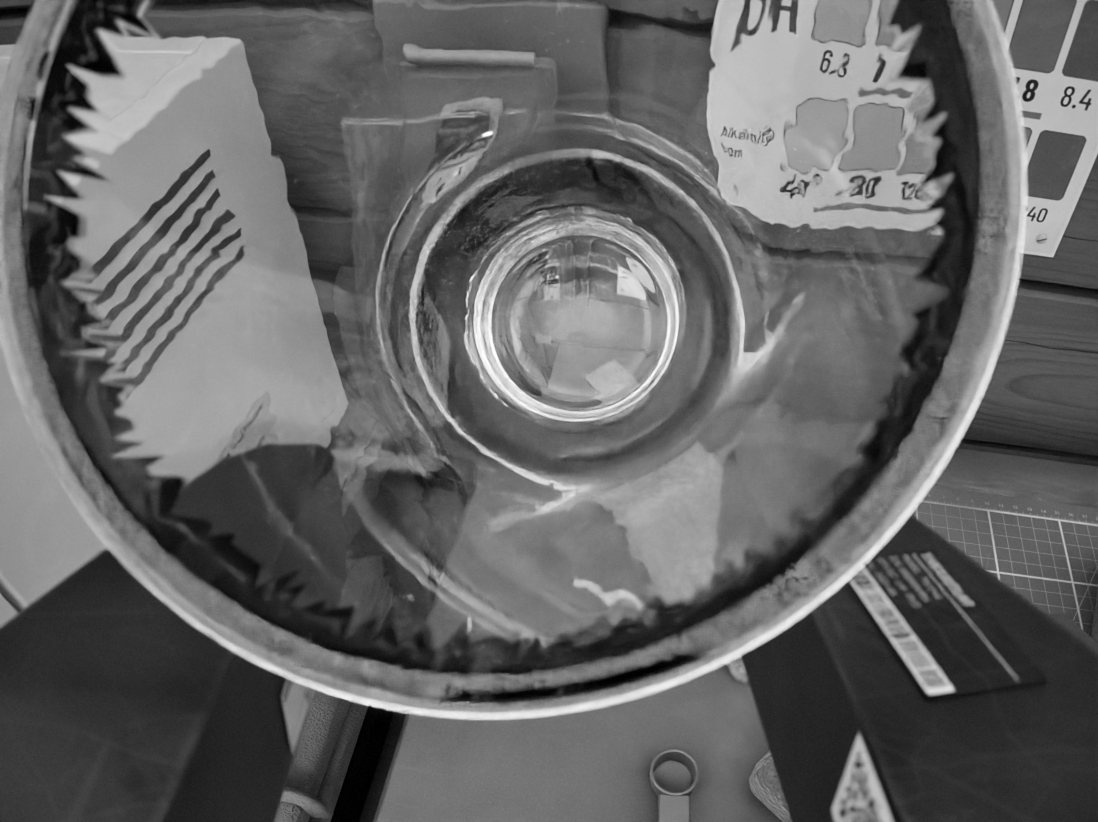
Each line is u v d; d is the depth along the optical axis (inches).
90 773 2.57
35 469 12.31
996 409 21.98
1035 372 20.80
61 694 2.90
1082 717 2.81
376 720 32.34
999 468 22.06
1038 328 19.81
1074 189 16.90
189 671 3.04
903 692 2.96
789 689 3.68
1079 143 16.14
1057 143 16.27
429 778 16.84
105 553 3.73
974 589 3.53
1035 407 21.64
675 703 17.85
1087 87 15.26
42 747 2.66
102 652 3.12
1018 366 20.79
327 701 27.82
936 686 2.97
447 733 17.51
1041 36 14.79
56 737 2.71
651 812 16.25
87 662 3.06
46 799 2.46
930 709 2.88
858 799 2.79
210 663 3.08
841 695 3.03
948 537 20.42
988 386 21.47
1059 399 21.26
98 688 2.94
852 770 2.86
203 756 2.79
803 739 3.46
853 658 3.14
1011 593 3.50
